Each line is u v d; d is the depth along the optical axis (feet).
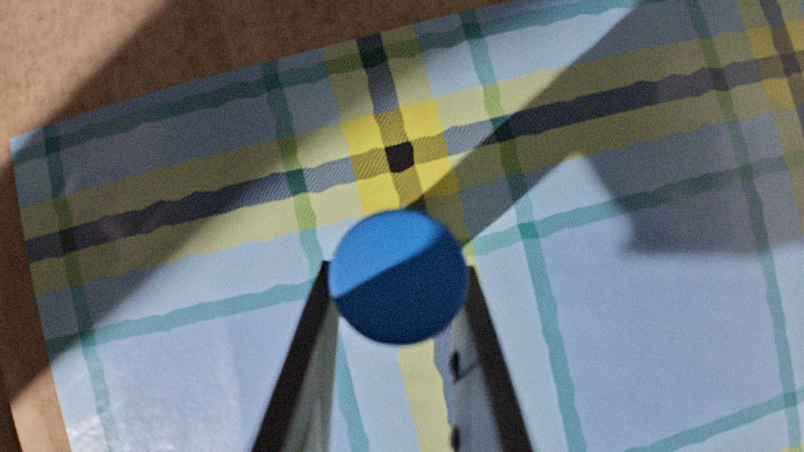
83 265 0.591
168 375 0.585
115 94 0.603
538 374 0.582
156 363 0.586
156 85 0.602
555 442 0.578
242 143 0.596
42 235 0.593
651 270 0.585
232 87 0.598
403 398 0.582
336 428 0.581
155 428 0.583
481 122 0.594
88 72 0.604
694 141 0.591
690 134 0.592
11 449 0.726
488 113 0.595
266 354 0.585
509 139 0.593
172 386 0.585
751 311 0.582
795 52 0.595
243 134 0.596
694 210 0.588
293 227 0.591
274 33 0.604
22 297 0.593
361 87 0.597
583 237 0.588
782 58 0.595
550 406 0.580
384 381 0.583
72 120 0.599
